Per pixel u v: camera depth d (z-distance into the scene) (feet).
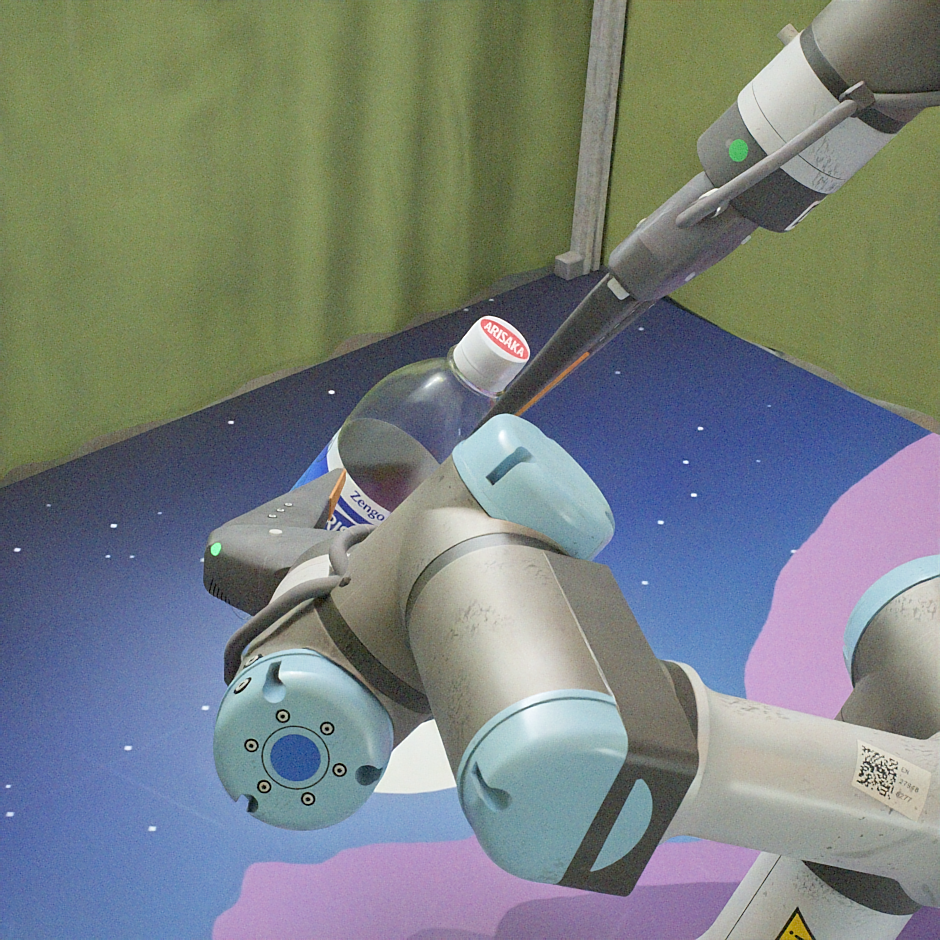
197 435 6.057
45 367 5.774
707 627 5.476
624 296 3.592
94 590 5.440
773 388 6.469
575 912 4.617
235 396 6.747
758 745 2.629
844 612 5.565
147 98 5.655
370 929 4.537
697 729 2.576
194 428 6.086
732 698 2.675
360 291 6.510
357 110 6.206
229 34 5.733
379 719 2.834
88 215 5.696
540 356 3.768
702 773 2.570
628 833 2.511
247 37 5.796
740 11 6.357
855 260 6.376
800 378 6.528
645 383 6.446
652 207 6.850
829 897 3.144
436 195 6.535
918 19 3.399
